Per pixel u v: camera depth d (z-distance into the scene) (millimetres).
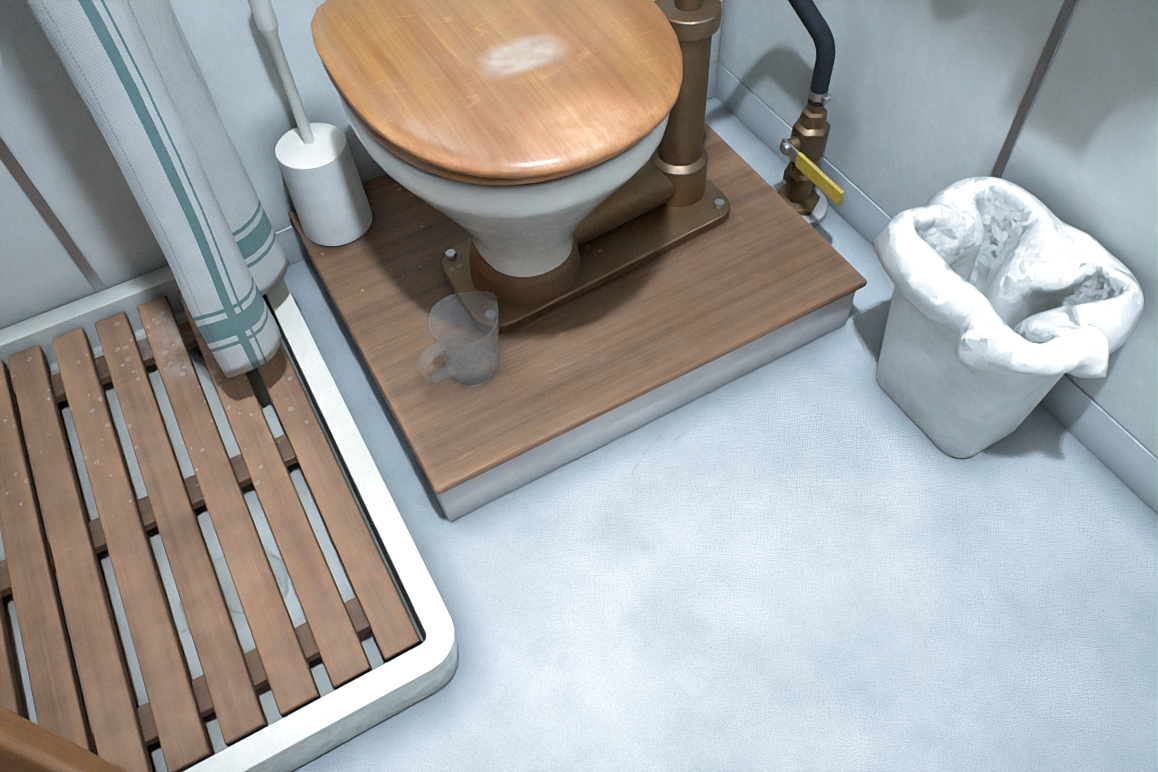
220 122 998
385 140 861
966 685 981
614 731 965
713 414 1198
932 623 1023
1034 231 1007
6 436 1125
